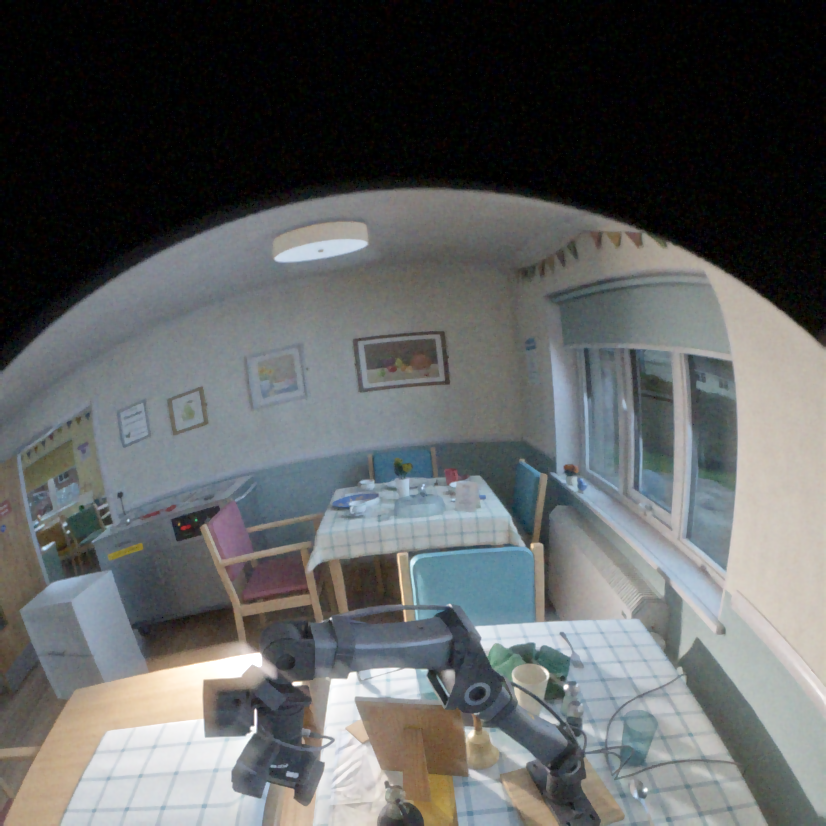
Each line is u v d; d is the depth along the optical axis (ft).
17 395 4.782
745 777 4.098
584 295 4.640
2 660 9.542
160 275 2.822
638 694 3.899
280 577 8.411
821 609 2.621
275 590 8.197
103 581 7.796
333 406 9.402
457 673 2.158
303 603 8.307
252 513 10.192
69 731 4.311
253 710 2.038
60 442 15.174
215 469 10.140
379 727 3.076
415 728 3.015
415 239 4.388
